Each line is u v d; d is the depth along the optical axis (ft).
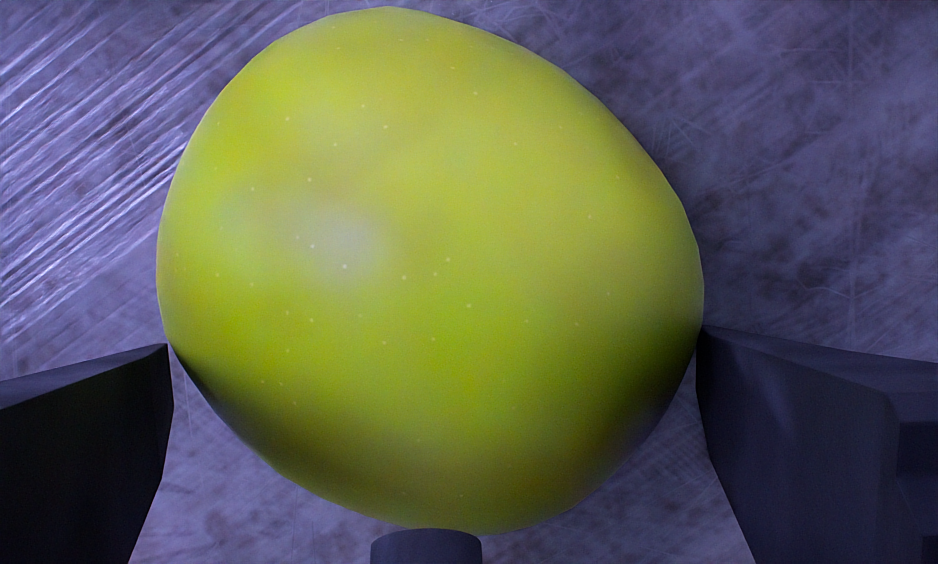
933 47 0.879
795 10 0.884
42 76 0.937
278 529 0.959
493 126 0.728
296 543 0.959
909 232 0.894
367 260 0.711
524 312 0.709
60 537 0.667
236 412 0.769
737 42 0.890
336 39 0.760
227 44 0.922
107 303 0.951
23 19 0.933
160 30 0.925
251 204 0.732
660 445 0.927
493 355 0.711
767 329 0.910
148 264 0.945
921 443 0.564
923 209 0.892
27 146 0.944
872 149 0.890
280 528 0.959
